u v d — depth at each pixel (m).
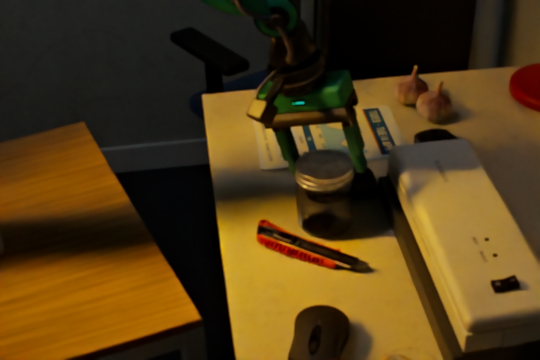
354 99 1.118
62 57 2.540
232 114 1.466
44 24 2.485
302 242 1.146
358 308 1.048
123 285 1.195
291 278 1.102
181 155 2.724
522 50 1.897
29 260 1.247
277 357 0.982
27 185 1.417
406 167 1.155
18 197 1.388
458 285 0.948
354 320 1.030
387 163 1.320
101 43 2.535
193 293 2.228
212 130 1.423
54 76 2.564
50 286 1.196
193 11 2.525
